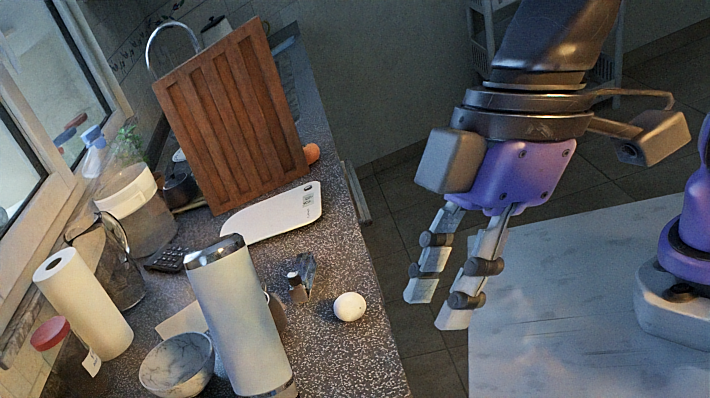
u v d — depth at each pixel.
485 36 2.096
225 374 0.763
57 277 0.867
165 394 0.724
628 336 0.536
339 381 0.631
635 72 2.054
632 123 0.298
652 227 0.611
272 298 0.729
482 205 0.298
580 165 1.858
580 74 0.262
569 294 0.609
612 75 1.941
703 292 0.477
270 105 1.013
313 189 0.987
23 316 0.954
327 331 0.707
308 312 0.758
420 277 0.377
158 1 2.278
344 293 0.744
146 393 0.841
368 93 2.362
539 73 0.262
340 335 0.687
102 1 1.843
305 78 1.561
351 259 0.792
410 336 1.730
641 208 0.638
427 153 0.311
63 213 1.258
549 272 0.647
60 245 1.155
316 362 0.676
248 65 0.970
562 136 0.267
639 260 0.590
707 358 0.481
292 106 1.439
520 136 0.270
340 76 2.337
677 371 0.487
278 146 1.067
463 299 0.330
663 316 0.499
